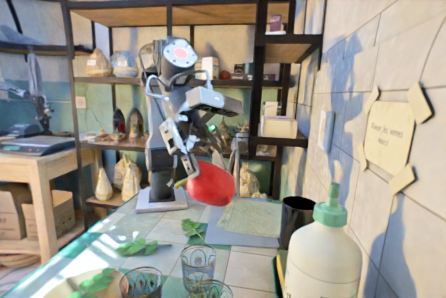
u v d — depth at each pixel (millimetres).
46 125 1795
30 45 1577
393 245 251
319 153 596
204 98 374
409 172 225
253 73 745
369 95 334
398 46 270
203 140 453
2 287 1554
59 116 1906
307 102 877
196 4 1191
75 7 1286
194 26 1582
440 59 211
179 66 411
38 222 1415
